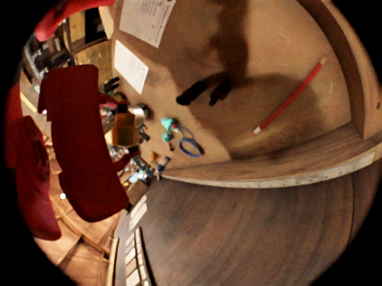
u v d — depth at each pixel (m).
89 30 0.651
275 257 0.058
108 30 0.275
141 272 0.130
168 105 0.250
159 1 0.072
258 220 0.149
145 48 0.156
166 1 0.072
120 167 0.118
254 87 0.125
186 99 0.126
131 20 0.109
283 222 0.104
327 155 0.069
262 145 0.185
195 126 0.254
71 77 0.059
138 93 0.280
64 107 0.058
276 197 0.157
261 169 0.170
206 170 0.337
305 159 0.103
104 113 3.206
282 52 0.072
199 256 0.150
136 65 0.201
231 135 0.213
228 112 0.179
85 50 0.697
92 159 0.084
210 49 0.117
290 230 0.081
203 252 0.157
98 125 0.095
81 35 0.432
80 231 0.801
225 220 0.209
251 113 0.155
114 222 1.422
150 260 0.194
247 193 0.229
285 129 0.135
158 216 0.462
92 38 0.749
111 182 0.097
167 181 0.828
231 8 0.061
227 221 0.202
